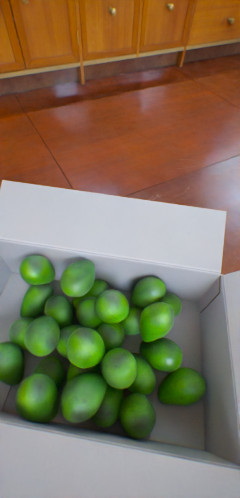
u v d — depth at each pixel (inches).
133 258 19.09
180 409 18.50
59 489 10.77
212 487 11.38
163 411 18.38
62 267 21.99
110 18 45.55
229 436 14.09
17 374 17.66
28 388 14.46
